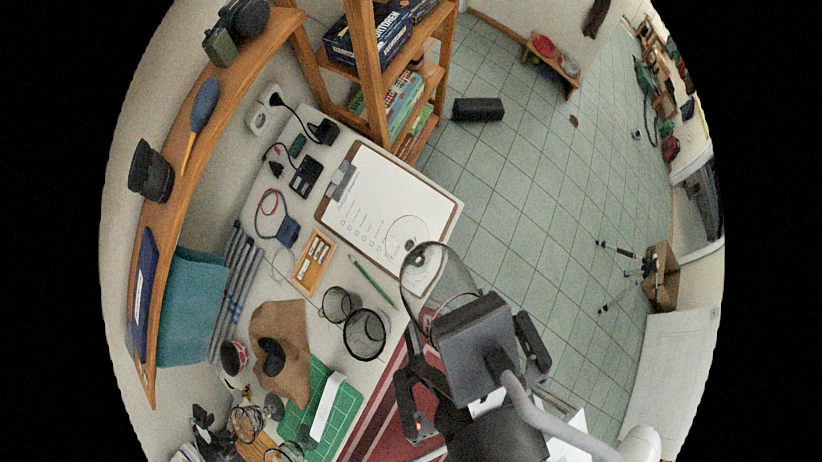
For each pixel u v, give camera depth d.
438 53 1.558
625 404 1.213
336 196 0.674
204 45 0.245
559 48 1.382
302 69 0.644
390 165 0.688
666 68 1.142
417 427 0.193
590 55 1.206
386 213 0.671
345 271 0.656
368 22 0.393
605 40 0.984
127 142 0.156
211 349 0.602
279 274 0.654
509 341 0.128
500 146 1.457
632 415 1.097
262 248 0.661
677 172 1.297
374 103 0.624
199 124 0.272
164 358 0.314
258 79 0.523
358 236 0.663
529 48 1.379
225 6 0.230
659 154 1.515
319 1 0.539
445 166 1.436
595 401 1.236
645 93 1.550
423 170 1.432
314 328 0.636
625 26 1.895
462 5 1.553
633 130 1.482
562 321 1.317
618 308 1.320
